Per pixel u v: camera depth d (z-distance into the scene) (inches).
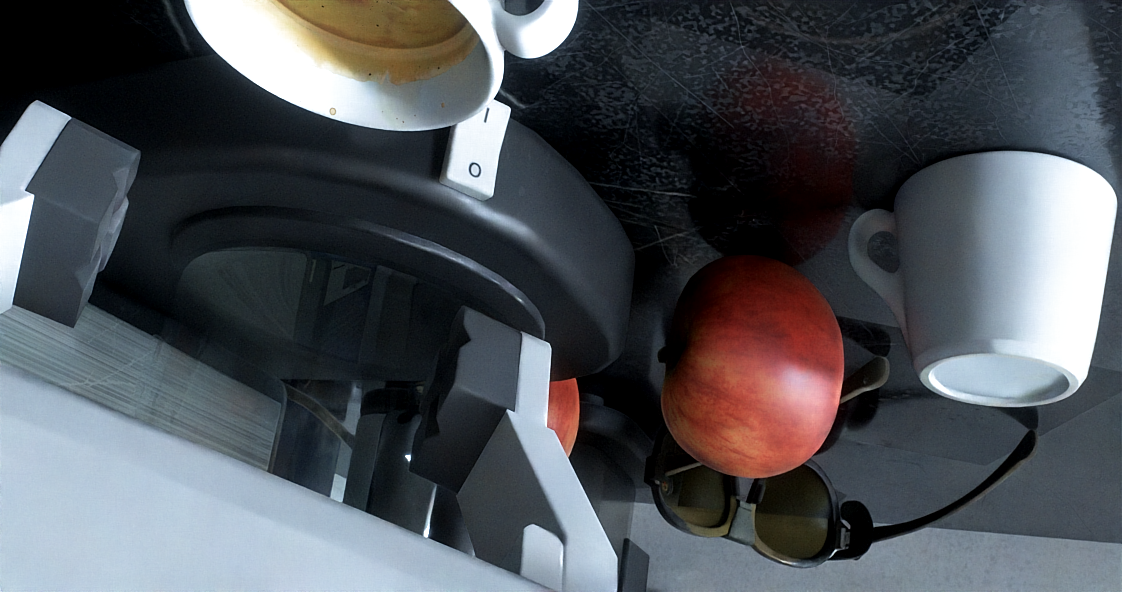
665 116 13.09
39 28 13.72
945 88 11.64
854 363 19.36
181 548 4.26
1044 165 12.34
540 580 5.42
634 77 12.45
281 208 13.01
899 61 11.36
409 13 9.30
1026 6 10.28
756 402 14.61
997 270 12.24
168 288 16.49
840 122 12.57
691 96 12.61
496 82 8.89
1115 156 12.24
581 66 12.44
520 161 12.96
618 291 14.88
